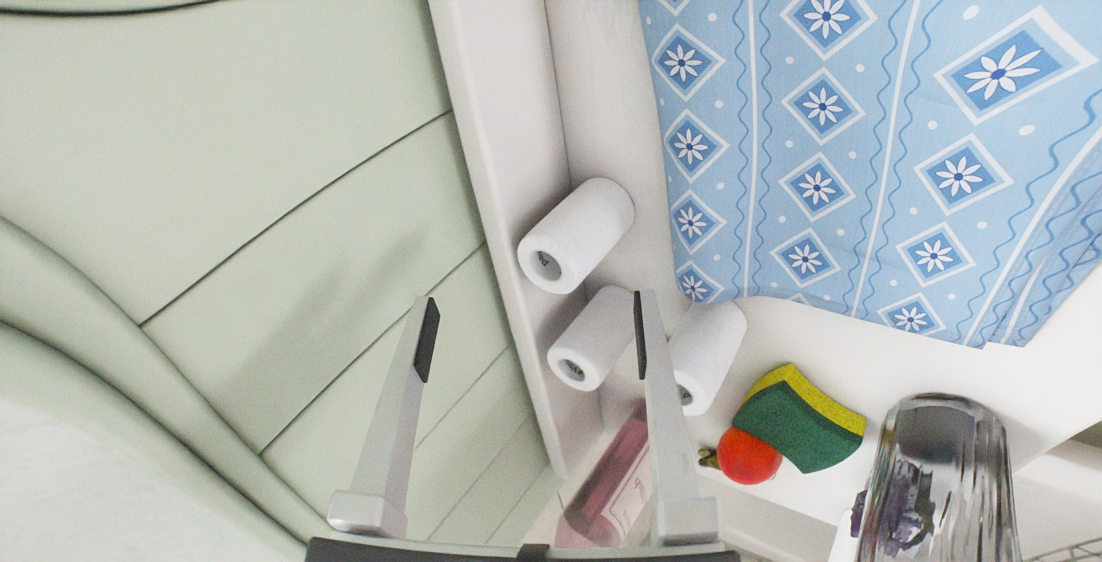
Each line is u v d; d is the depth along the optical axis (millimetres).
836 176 233
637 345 181
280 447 233
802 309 307
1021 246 192
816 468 351
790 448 354
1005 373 242
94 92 132
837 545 378
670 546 127
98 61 131
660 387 158
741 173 254
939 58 170
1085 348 213
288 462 239
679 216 286
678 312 374
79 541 172
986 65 163
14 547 160
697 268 297
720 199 265
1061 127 163
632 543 1060
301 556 241
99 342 145
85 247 139
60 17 126
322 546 121
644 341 173
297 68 186
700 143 248
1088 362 217
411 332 181
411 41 233
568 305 398
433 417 339
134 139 142
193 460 178
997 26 155
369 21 207
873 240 239
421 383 180
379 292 270
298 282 222
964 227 202
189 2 145
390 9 214
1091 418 233
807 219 257
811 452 343
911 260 230
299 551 240
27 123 125
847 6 178
